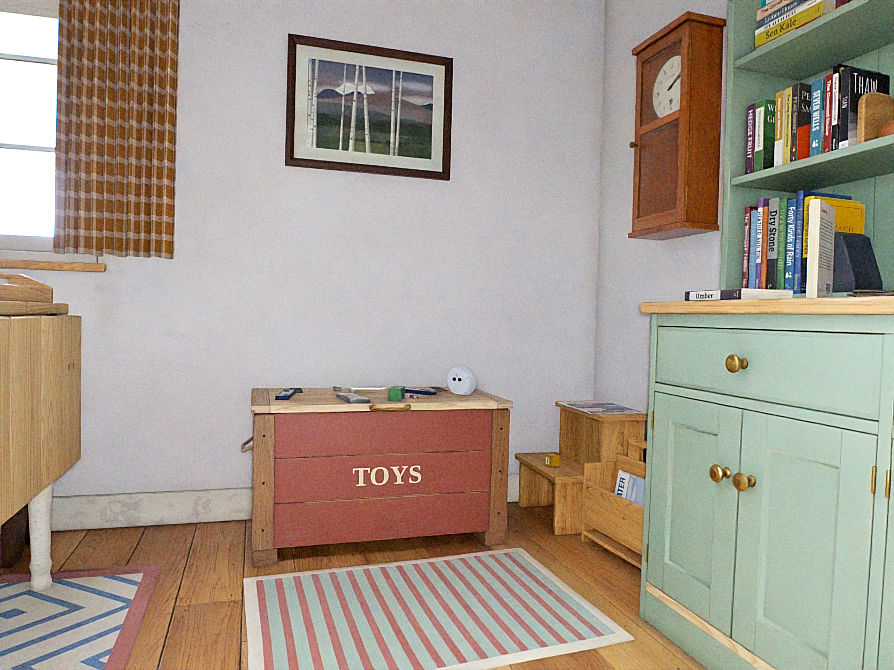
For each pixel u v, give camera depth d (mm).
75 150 1927
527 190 2499
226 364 2181
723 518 1276
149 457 2116
